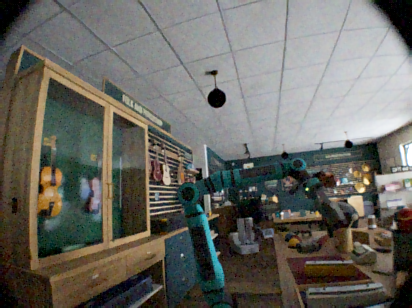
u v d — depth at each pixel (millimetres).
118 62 2415
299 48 2351
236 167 9314
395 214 746
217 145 6674
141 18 1816
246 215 8869
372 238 1206
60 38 1902
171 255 2089
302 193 8326
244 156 8817
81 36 1930
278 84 3186
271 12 1828
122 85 2922
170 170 3274
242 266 3425
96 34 1931
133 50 2239
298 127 5371
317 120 4905
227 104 3787
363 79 3041
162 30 1987
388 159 6926
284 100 3754
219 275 939
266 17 1890
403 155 6034
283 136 6141
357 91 3451
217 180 1011
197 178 6394
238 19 1910
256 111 4186
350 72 2854
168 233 2129
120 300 1397
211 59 2509
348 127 5576
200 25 1965
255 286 2574
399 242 669
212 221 4263
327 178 935
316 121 4973
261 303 2111
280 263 995
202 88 3178
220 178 1013
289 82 3133
